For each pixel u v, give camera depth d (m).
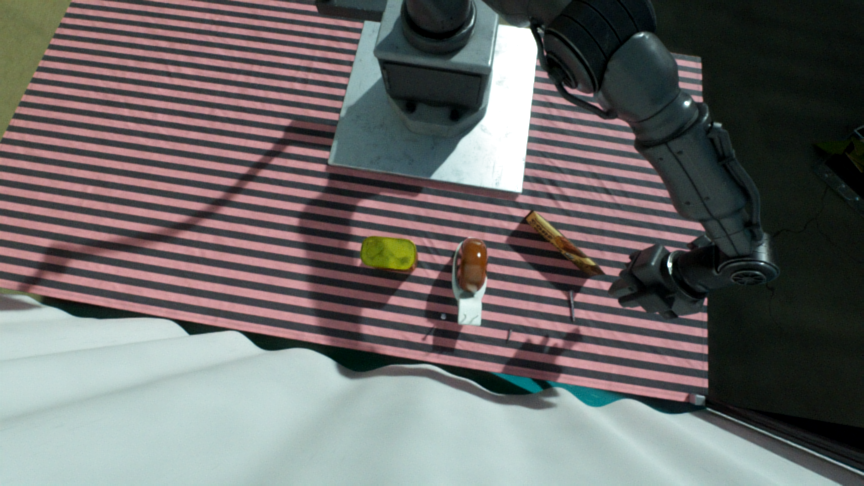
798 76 1.678
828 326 1.401
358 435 0.282
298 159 0.663
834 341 1.387
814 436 0.392
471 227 0.639
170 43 0.718
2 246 0.614
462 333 0.595
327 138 0.674
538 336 0.597
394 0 0.521
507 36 0.718
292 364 0.478
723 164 0.254
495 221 0.642
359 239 0.630
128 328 0.498
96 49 0.712
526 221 0.643
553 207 0.651
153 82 0.696
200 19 0.733
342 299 0.605
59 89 0.689
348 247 0.626
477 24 0.513
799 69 1.688
